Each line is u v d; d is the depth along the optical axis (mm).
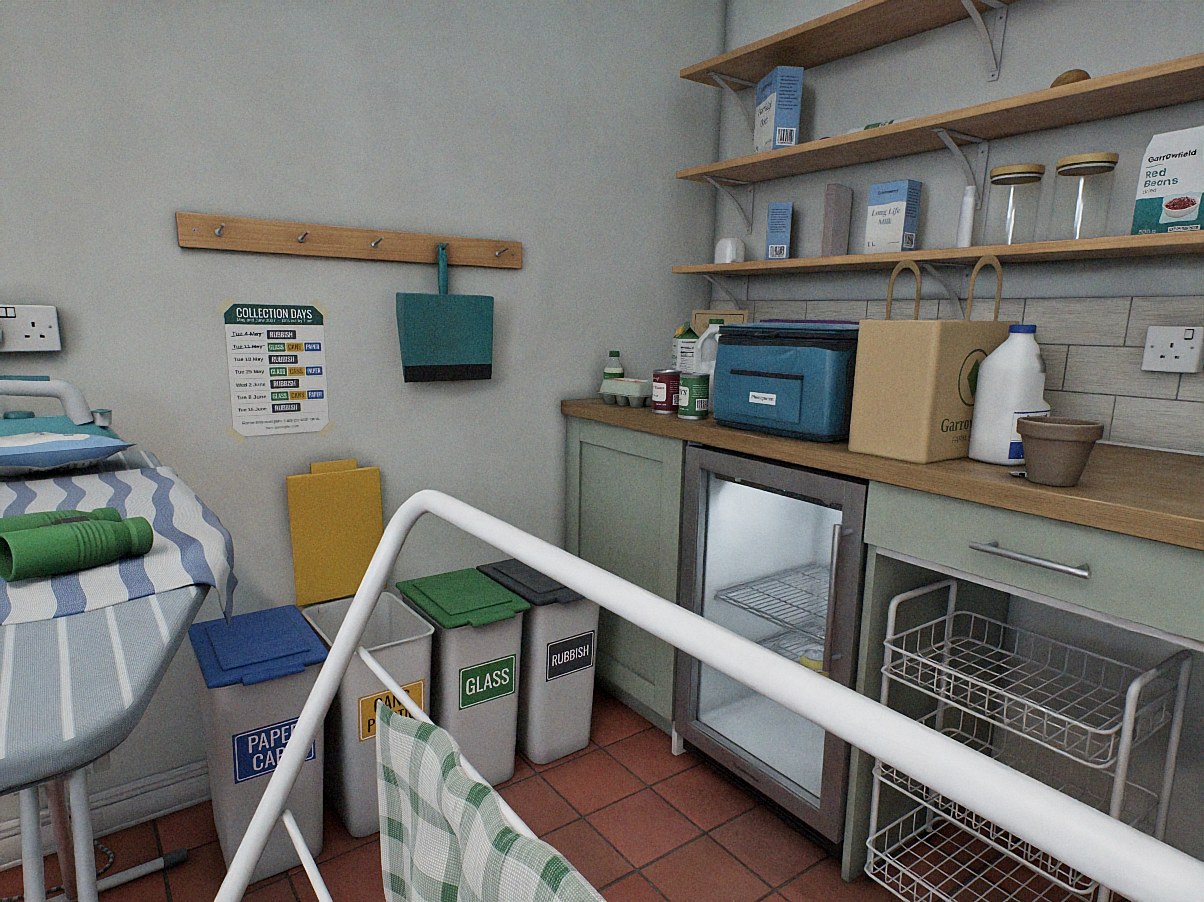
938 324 1285
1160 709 1336
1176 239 1287
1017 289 1716
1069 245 1414
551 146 2054
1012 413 1307
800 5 2114
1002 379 1312
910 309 1918
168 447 1636
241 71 1602
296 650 1523
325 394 1808
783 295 2250
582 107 2091
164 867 1573
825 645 1472
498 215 1996
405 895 478
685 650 306
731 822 1741
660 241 2329
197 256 1609
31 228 1447
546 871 329
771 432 1623
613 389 2087
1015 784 205
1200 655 1514
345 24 1705
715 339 2039
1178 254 1479
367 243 1791
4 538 728
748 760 1759
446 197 1904
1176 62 1269
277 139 1661
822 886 1558
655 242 2318
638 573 2027
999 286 1376
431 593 1836
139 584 748
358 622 529
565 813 1759
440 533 2051
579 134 2099
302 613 1759
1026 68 1664
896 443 1368
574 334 2199
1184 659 1249
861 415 1421
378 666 509
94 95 1469
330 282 1774
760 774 1723
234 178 1625
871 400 1400
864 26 1803
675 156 2308
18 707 524
